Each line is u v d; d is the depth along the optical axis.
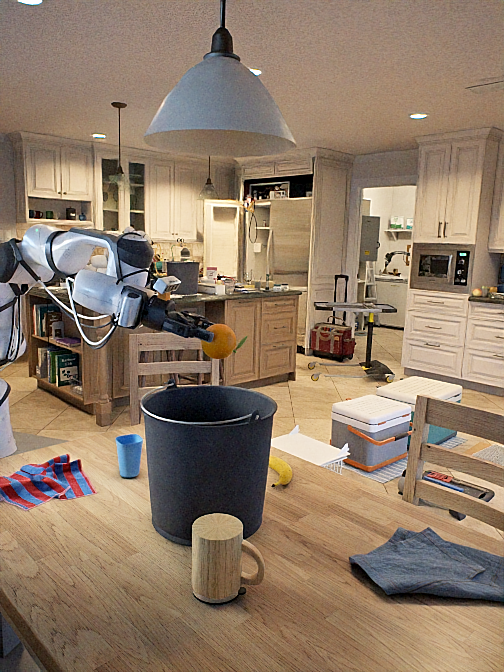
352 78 3.473
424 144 5.262
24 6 2.529
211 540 0.896
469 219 5.015
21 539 1.098
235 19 2.599
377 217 7.041
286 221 6.538
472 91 3.662
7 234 5.978
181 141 1.137
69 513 1.205
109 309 1.169
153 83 3.721
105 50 3.090
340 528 1.176
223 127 0.896
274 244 6.723
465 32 2.678
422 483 1.536
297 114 4.499
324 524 1.190
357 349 7.036
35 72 3.556
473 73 3.307
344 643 0.840
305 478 1.418
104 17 2.625
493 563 1.042
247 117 0.915
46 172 5.889
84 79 3.678
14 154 5.874
